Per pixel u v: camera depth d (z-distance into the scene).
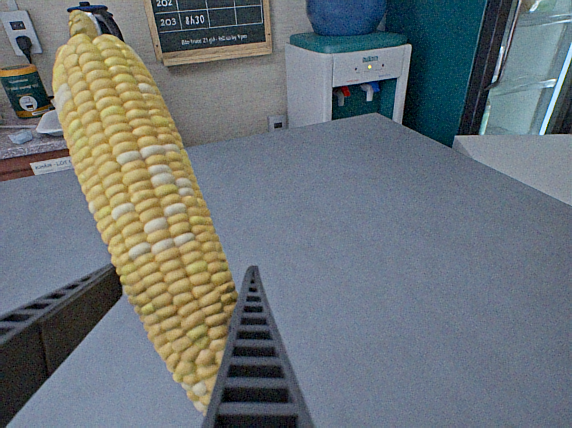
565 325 0.378
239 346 0.094
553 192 0.707
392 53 1.142
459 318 0.393
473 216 0.554
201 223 0.147
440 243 0.503
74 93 0.146
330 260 0.485
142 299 0.135
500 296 0.416
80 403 0.333
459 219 0.549
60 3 1.114
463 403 0.315
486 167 0.689
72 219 0.607
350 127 0.911
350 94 1.301
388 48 1.129
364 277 0.454
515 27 1.002
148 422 0.316
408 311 0.405
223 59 1.367
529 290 0.422
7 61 1.138
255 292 0.134
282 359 0.087
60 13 1.126
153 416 0.320
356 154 0.771
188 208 0.146
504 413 0.307
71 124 0.146
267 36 1.363
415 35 1.340
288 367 0.084
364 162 0.735
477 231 0.522
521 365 0.343
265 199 0.630
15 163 0.851
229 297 0.143
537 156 0.845
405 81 1.211
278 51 1.426
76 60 0.149
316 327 0.393
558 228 0.518
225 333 0.136
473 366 0.344
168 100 1.369
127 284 0.142
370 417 0.310
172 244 0.136
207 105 1.431
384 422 0.305
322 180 0.679
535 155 0.850
